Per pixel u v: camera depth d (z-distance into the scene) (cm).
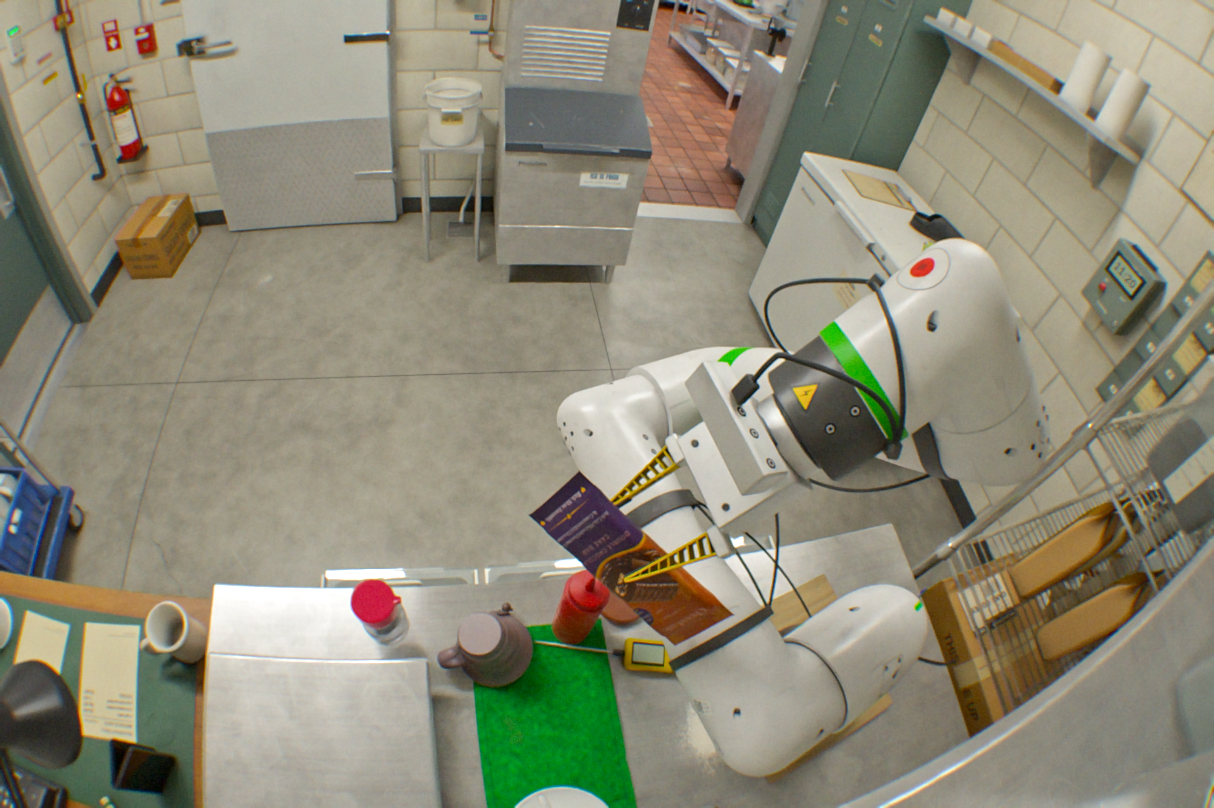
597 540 46.3
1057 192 147.1
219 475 167.6
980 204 186.8
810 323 220.4
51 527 120.7
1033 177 157.0
